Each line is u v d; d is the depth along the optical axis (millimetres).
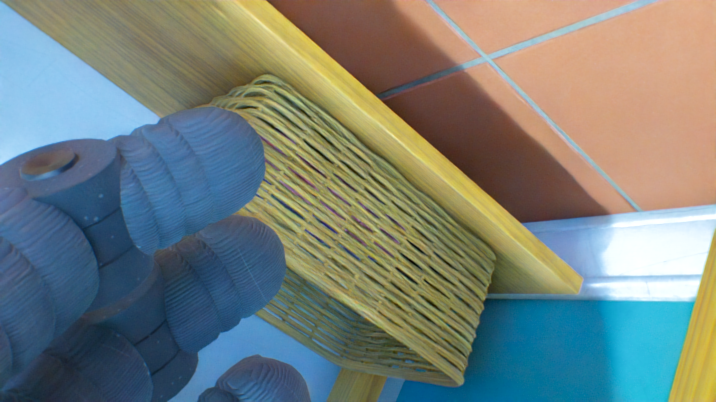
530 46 744
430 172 699
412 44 822
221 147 85
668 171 821
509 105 842
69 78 865
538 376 908
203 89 754
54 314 71
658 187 854
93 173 75
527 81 792
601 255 926
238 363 111
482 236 770
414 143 684
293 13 869
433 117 931
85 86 874
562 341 912
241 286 100
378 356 874
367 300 679
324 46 900
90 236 76
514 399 915
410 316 704
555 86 779
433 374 780
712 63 660
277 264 103
